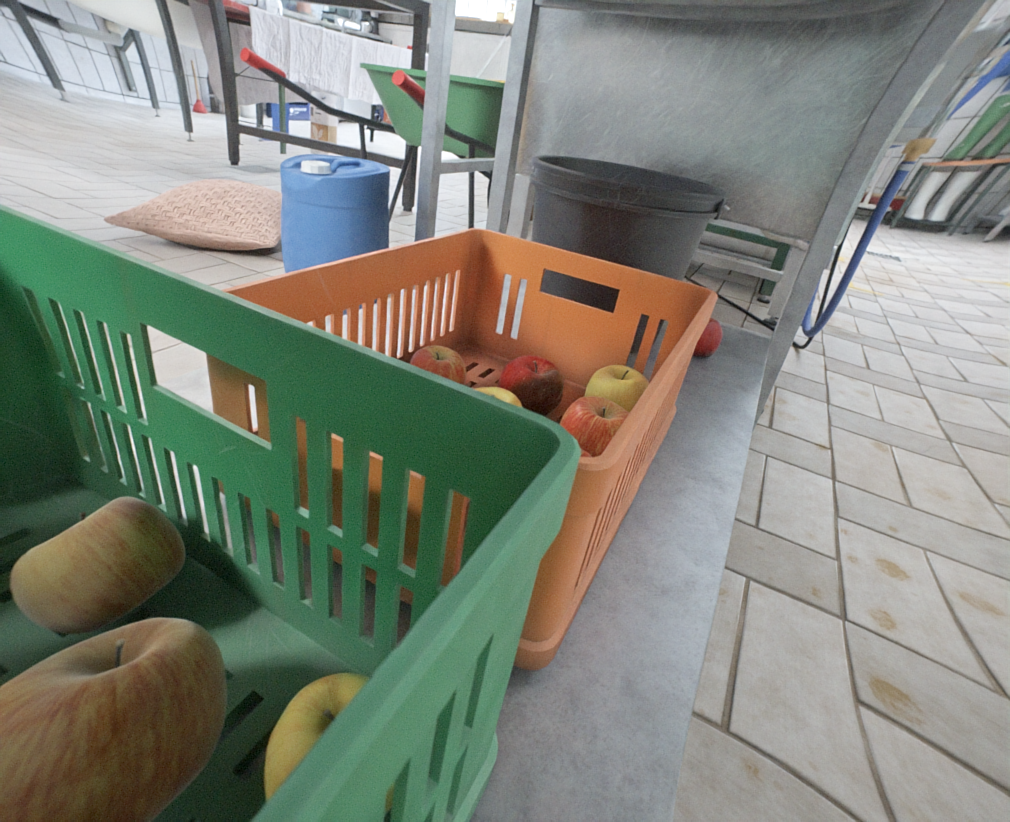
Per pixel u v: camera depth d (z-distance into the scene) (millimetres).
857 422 1229
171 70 5129
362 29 6308
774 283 1965
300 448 360
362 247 1266
